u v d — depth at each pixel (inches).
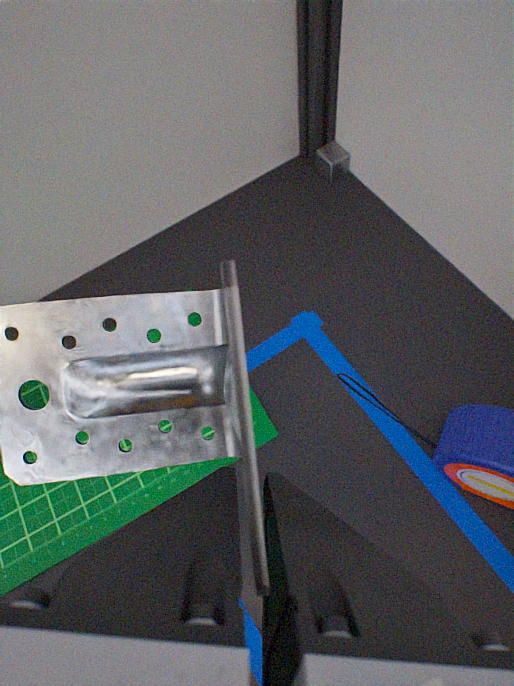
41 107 14.36
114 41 14.11
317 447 16.00
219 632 2.96
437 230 18.36
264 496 5.25
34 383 18.08
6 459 6.73
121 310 6.63
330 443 16.02
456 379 16.57
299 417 16.54
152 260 20.32
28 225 17.11
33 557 15.22
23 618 2.82
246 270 19.58
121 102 15.63
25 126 14.51
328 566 3.81
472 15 12.33
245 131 19.43
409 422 16.06
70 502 15.89
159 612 3.04
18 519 15.82
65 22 13.04
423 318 17.76
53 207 17.13
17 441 6.72
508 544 14.11
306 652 2.91
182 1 14.32
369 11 15.30
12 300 19.25
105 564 3.41
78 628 2.82
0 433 6.70
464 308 17.77
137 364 6.63
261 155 20.93
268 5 15.93
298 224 20.38
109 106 15.50
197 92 16.90
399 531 14.58
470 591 13.67
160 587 3.27
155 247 20.63
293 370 17.36
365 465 15.58
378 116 17.72
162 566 3.49
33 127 14.66
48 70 13.70
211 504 4.48
